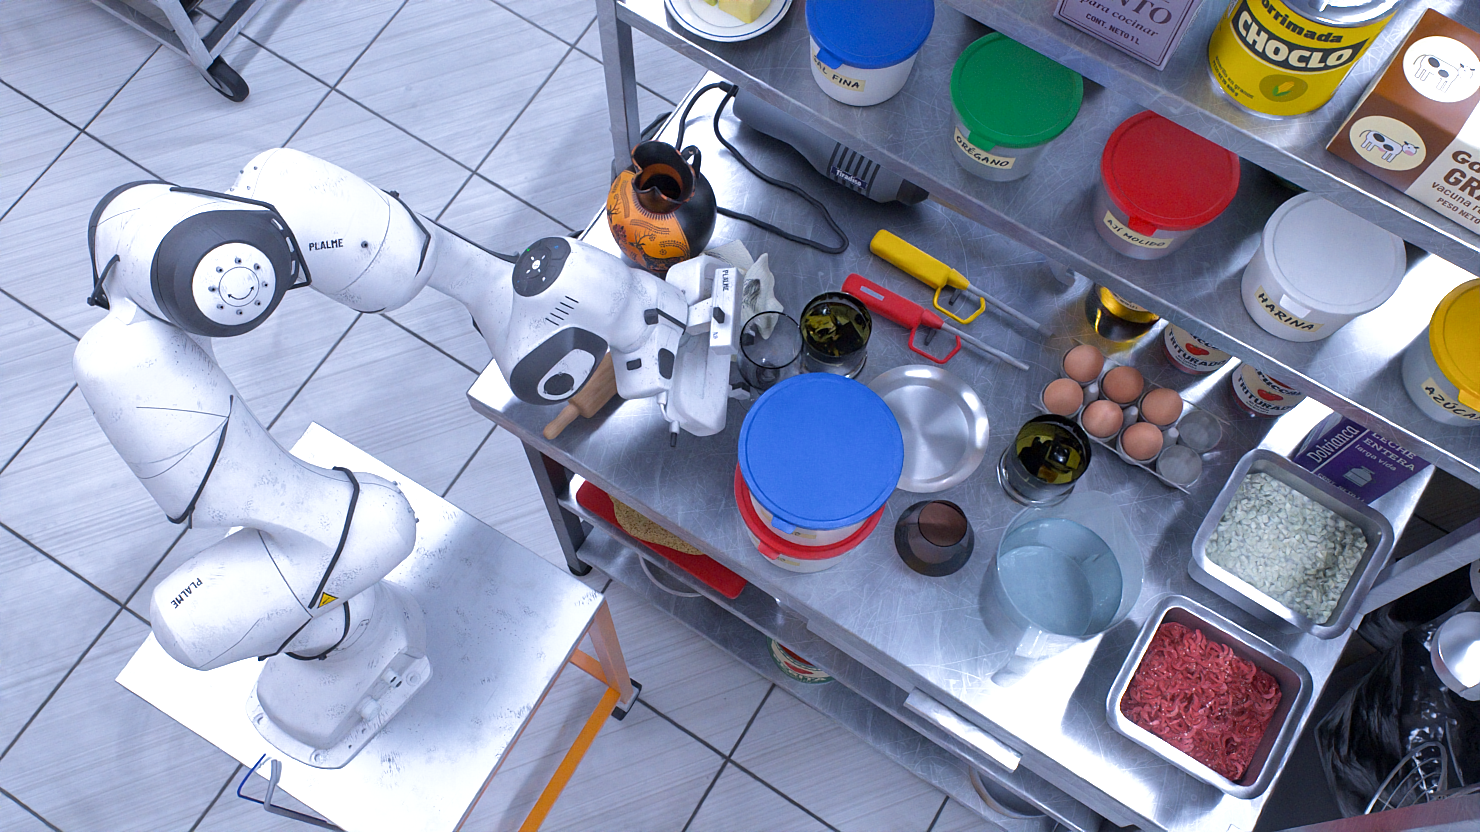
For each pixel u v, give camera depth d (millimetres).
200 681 1691
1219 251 1340
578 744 2262
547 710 2480
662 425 1703
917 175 1376
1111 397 1679
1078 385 1658
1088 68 1109
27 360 2694
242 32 2938
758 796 2434
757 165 1823
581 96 2894
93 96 2884
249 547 1350
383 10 2958
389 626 1595
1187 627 1562
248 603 1336
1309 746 2130
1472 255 1047
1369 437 1547
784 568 1639
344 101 2885
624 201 1667
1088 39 1099
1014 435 1702
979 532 1661
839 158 1750
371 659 1593
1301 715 1495
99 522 2590
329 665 1568
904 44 1313
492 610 1720
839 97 1383
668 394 1543
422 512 1761
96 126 2862
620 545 2405
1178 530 1664
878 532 1660
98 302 1271
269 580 1340
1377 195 1055
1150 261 1336
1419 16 1107
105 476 2619
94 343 1202
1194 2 1012
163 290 1152
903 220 1797
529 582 1732
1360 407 1289
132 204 1214
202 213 1168
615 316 1465
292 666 1595
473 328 2722
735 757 2456
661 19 1423
